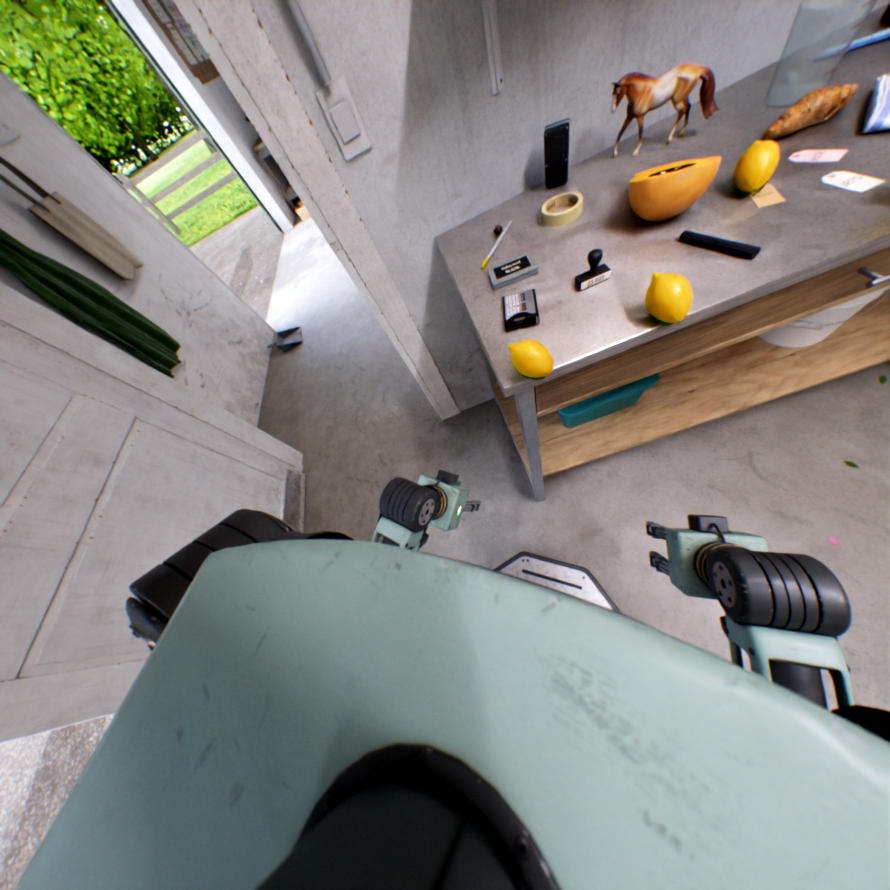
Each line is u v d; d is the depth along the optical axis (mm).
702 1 628
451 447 1569
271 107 612
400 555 109
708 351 626
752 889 55
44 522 756
